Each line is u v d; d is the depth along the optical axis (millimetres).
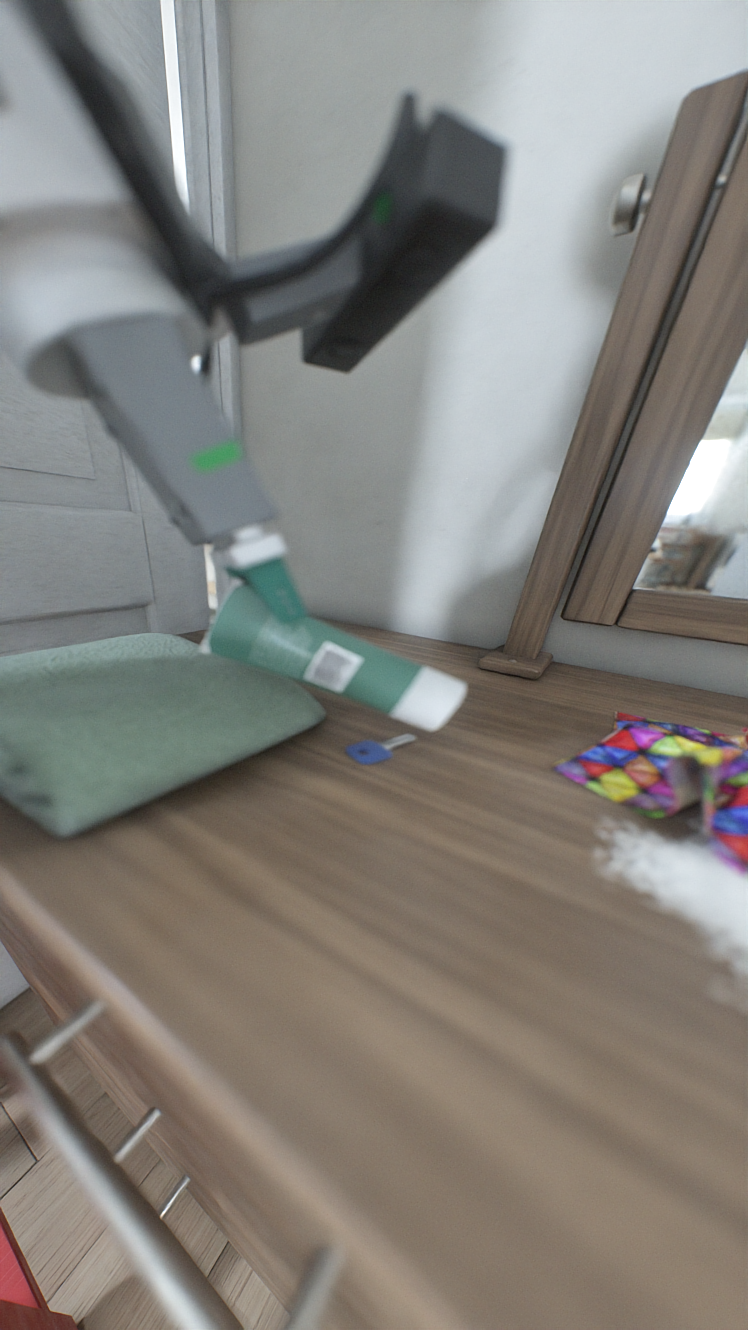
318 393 515
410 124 146
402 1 346
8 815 178
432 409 455
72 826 161
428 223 136
